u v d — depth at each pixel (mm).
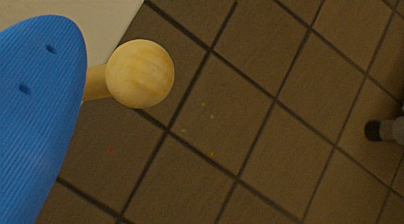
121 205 1233
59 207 1180
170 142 1292
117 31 254
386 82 1562
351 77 1514
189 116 1316
